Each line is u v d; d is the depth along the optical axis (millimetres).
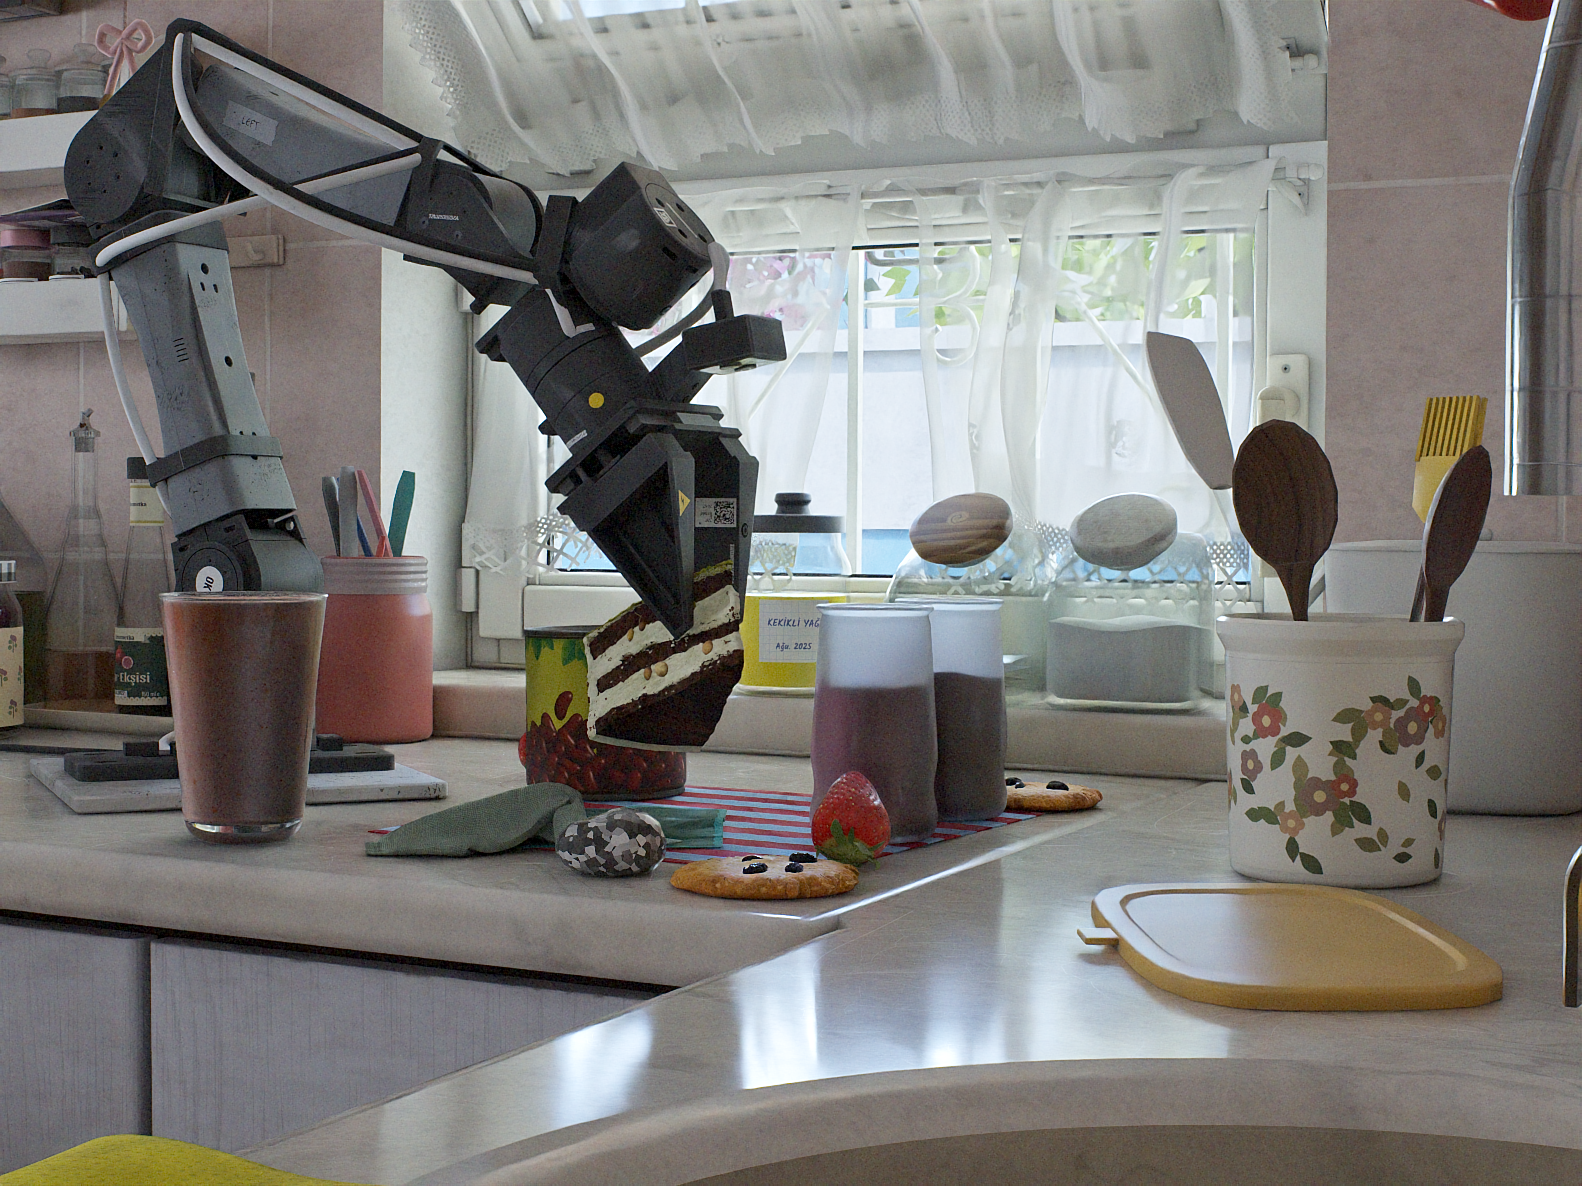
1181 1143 686
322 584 1418
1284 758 1047
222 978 1118
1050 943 907
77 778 1338
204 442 1366
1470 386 1435
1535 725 1292
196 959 1125
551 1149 610
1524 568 1287
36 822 1233
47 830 1202
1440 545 1061
